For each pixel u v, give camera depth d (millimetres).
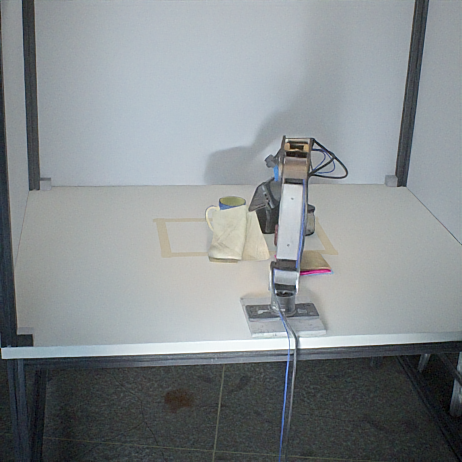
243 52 3031
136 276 2474
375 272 2574
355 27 3056
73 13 2887
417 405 3343
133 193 3090
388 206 3091
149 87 3029
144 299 2347
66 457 2949
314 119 3170
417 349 2278
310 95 3131
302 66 3084
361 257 2670
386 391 3427
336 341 2215
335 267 2593
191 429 3138
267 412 3260
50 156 3073
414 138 3200
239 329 2220
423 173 3119
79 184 3131
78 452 2978
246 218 2624
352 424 3210
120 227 2799
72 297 2337
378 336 2229
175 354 2168
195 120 3103
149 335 2170
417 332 2246
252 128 3148
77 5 2879
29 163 3030
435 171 3007
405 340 2247
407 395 3406
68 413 3188
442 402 3368
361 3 3024
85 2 2879
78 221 2829
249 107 3115
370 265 2618
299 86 3112
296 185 2200
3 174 1906
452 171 2861
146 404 3270
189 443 3060
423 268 2616
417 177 3179
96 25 2915
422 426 3214
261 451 3036
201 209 2977
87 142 3073
